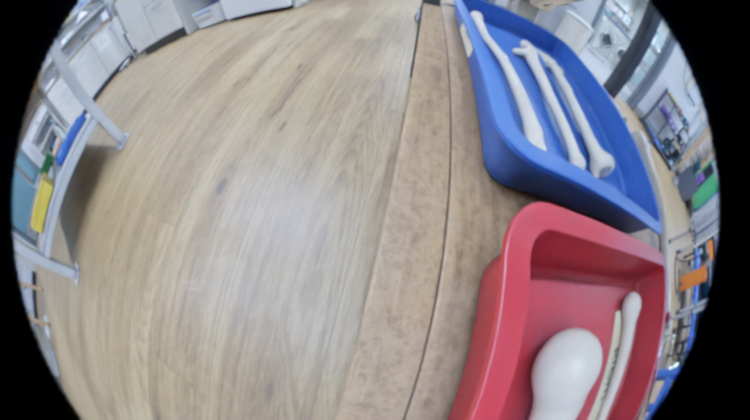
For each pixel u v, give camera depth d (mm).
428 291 109
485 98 133
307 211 362
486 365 53
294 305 303
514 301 60
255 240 341
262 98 481
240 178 388
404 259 115
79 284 240
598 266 87
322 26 669
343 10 763
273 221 354
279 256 332
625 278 92
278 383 251
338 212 362
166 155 422
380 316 104
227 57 610
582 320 89
